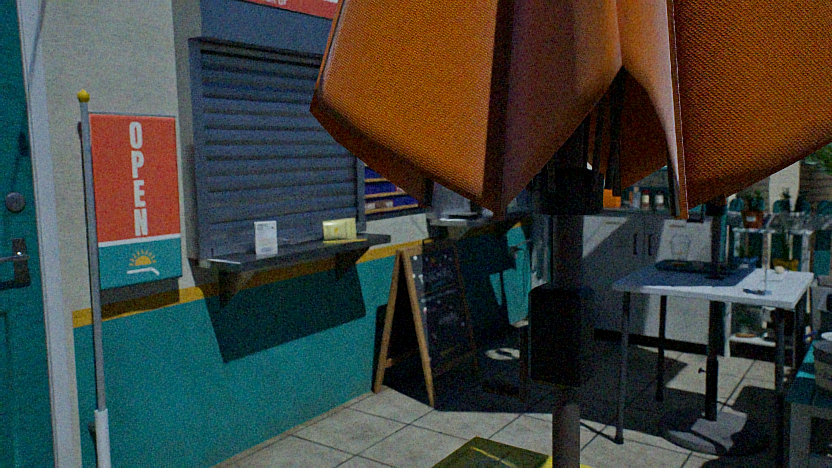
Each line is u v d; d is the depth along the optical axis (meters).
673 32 0.756
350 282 3.714
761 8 0.733
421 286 3.727
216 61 2.893
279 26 2.969
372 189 3.798
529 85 0.710
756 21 0.734
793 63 0.726
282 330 3.318
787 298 2.762
